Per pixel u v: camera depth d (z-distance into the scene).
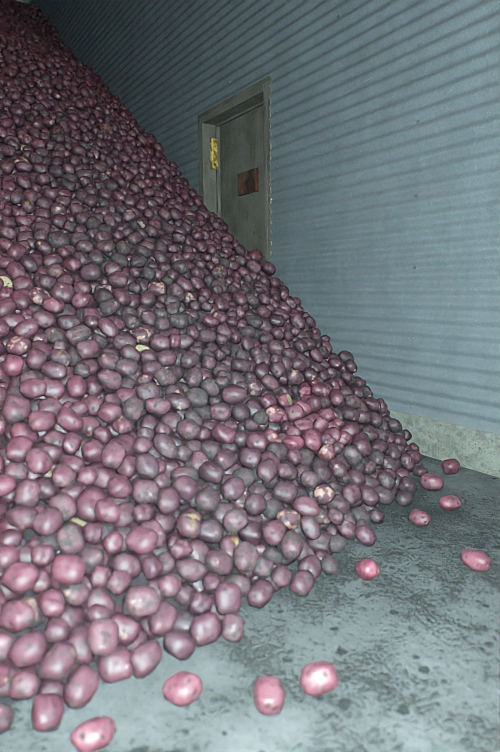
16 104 4.053
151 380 2.251
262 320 3.048
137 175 4.112
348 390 2.988
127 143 4.634
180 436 2.152
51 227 3.018
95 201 3.342
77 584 1.515
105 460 1.838
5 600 1.478
